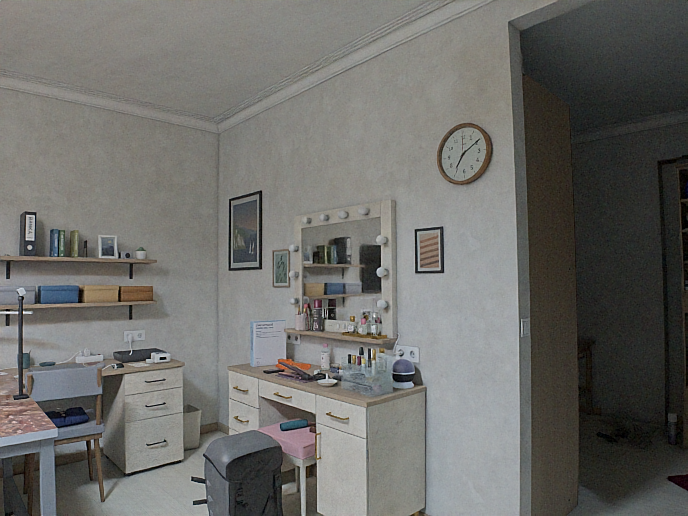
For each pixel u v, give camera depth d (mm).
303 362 3200
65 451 3234
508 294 2117
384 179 2698
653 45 2738
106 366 3140
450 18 2363
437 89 2433
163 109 3755
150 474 3088
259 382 2789
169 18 2461
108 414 3300
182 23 2516
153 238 3754
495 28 2186
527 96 2293
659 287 3993
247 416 2882
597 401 4349
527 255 2163
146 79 3219
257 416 2798
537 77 3244
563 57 2934
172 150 3890
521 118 2184
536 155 2331
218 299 4123
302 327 3051
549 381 2341
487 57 2217
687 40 2657
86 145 3420
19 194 3107
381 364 2292
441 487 2352
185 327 3914
